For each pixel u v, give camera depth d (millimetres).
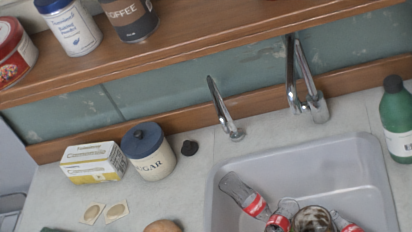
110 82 1448
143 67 1111
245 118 1462
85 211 1435
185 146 1432
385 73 1345
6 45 1187
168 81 1437
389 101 1105
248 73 1408
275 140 1375
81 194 1485
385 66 1331
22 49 1223
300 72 1399
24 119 1551
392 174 1195
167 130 1505
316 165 1356
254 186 1416
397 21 1288
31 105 1514
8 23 1252
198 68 1405
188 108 1455
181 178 1399
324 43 1338
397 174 1190
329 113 1360
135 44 1165
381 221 1313
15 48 1206
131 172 1475
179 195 1363
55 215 1466
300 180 1392
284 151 1336
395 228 1105
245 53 1368
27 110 1527
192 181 1379
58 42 1282
